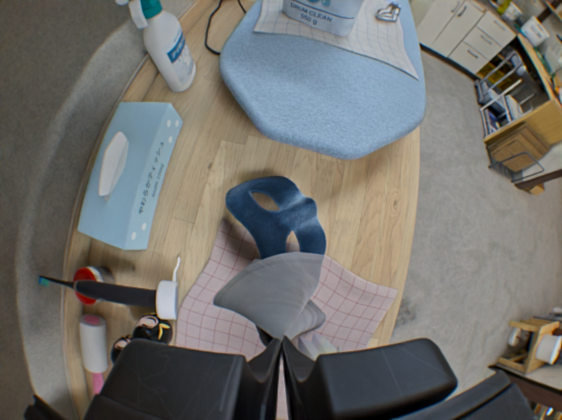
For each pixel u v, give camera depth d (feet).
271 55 0.920
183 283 0.977
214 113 1.142
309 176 1.112
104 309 0.902
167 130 0.979
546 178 3.287
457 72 5.101
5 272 0.363
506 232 4.210
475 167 4.436
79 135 0.760
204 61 1.210
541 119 2.620
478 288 3.881
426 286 3.820
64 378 0.597
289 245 1.041
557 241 4.447
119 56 0.813
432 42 4.525
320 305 1.001
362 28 1.014
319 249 0.917
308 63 0.923
